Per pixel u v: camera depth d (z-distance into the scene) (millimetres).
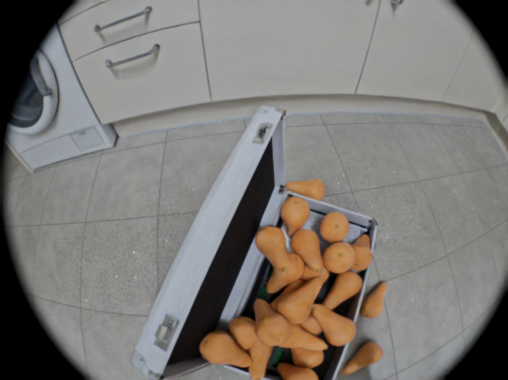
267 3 473
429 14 466
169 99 685
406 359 438
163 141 841
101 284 545
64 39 375
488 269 552
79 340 427
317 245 503
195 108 815
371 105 917
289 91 742
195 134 858
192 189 732
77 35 389
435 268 586
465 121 1017
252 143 359
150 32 480
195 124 878
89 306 499
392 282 576
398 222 678
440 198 727
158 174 760
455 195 734
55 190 712
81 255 585
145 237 640
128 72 560
